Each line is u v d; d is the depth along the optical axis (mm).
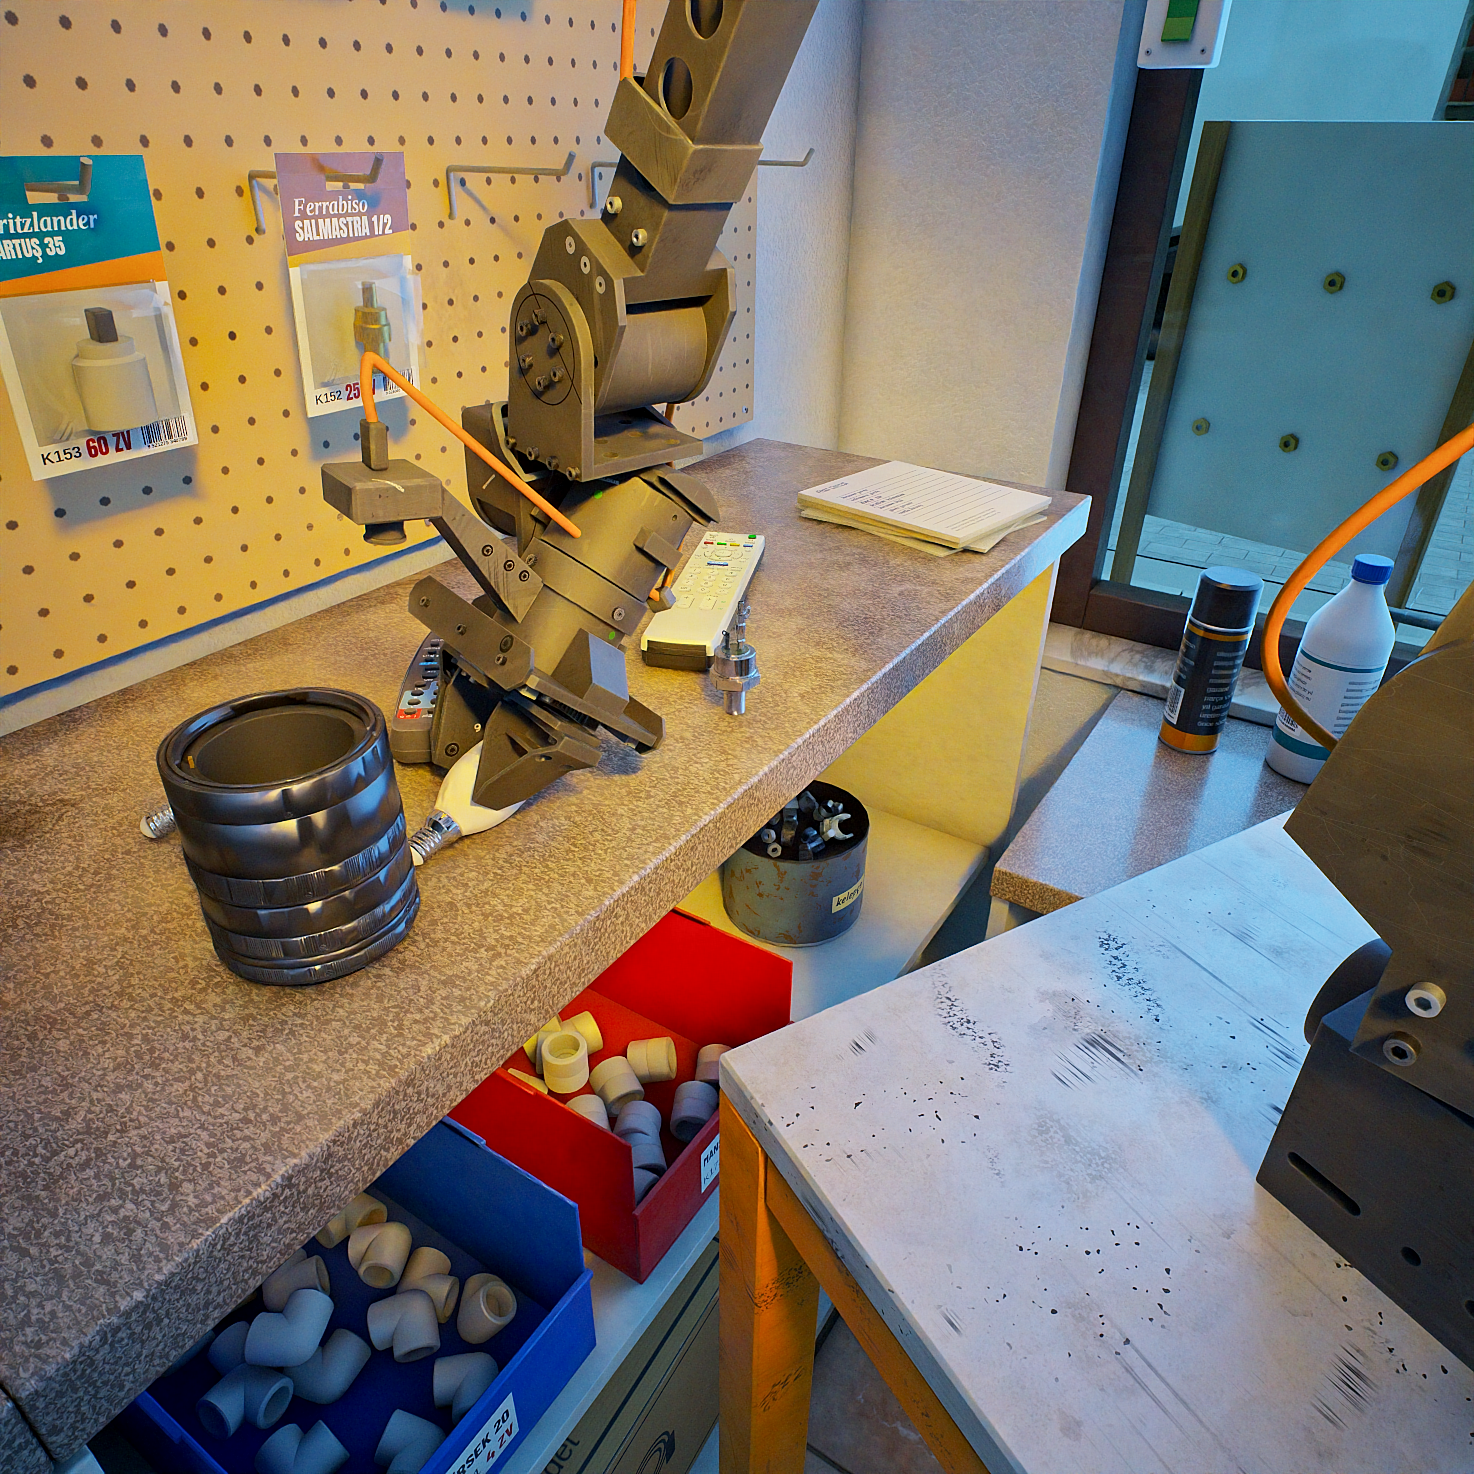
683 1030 939
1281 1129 296
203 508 643
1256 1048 354
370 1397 674
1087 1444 247
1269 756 1132
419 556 828
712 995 893
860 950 1052
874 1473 1074
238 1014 399
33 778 541
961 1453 269
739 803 541
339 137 648
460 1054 400
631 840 500
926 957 1333
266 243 628
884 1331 292
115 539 603
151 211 490
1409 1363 264
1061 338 1168
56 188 450
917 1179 308
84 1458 305
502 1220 699
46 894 460
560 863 483
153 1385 679
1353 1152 277
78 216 465
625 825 510
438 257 735
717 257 420
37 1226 322
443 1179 724
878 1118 327
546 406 434
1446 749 220
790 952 1048
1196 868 441
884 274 1246
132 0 533
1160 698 1284
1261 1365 263
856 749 1249
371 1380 683
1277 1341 268
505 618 472
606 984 975
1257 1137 323
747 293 1065
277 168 533
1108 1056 350
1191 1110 331
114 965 422
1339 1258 288
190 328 605
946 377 1258
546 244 408
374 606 739
